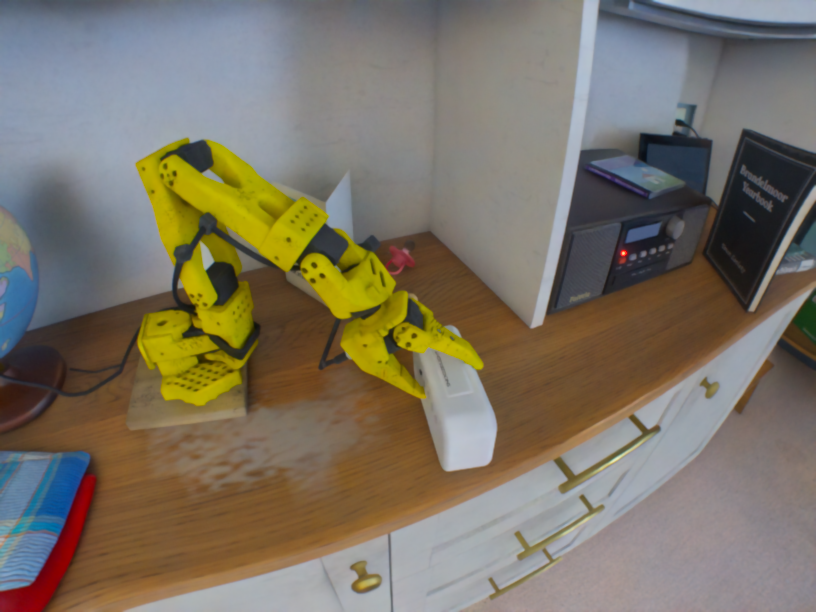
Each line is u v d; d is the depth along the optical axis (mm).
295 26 471
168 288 601
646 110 792
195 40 430
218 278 376
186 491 356
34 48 361
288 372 483
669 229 553
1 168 404
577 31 334
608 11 613
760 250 538
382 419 435
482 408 351
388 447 408
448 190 650
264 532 332
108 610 269
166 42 416
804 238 1621
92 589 271
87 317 551
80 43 375
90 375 462
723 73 798
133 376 466
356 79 547
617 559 993
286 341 523
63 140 421
